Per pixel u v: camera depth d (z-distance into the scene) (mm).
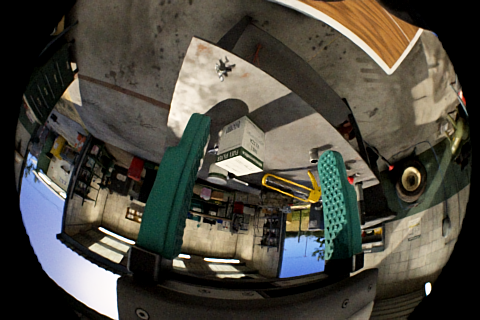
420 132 969
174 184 52
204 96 356
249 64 264
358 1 76
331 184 84
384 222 1725
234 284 54
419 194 1023
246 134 382
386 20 73
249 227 6133
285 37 762
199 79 307
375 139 1459
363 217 617
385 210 1099
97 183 2956
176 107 398
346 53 720
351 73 855
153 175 3252
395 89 753
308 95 968
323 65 887
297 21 627
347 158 518
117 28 549
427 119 729
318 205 4612
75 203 1829
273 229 4571
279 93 321
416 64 376
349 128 1302
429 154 1075
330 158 90
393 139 1333
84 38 419
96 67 848
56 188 2244
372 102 1014
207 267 4220
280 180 815
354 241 55
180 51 919
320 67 912
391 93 815
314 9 132
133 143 2484
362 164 539
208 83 317
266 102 353
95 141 2626
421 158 1274
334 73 917
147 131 2043
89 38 465
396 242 1286
